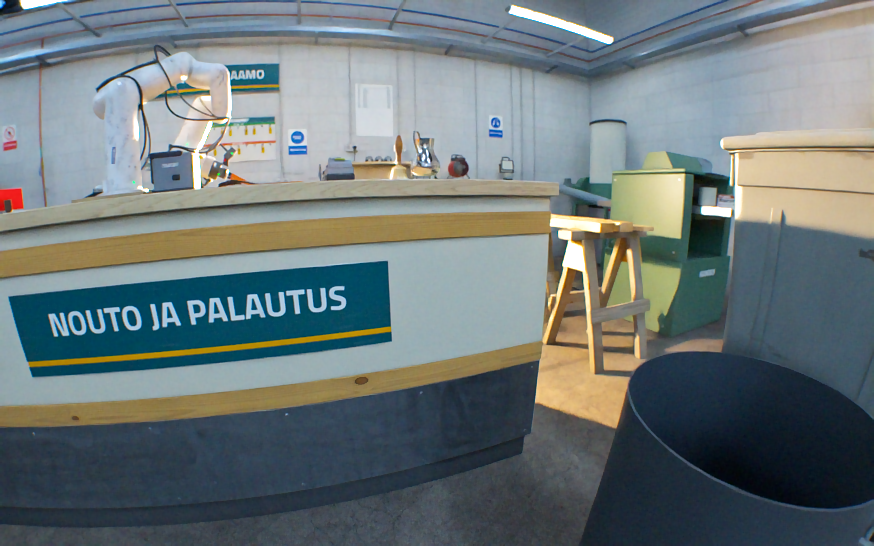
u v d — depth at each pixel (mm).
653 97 3488
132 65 2588
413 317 825
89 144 2600
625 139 3738
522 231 871
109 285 573
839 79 1637
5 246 468
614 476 407
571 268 1741
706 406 529
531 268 913
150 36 2406
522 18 3871
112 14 2363
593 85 4352
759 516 214
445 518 844
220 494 743
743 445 483
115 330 592
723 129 2765
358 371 806
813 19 1673
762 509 213
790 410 408
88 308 562
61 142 2473
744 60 2378
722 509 242
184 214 608
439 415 911
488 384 945
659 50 3067
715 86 2737
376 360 816
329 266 730
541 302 949
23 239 484
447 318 857
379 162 3416
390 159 3518
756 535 214
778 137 467
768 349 547
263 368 727
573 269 1750
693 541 263
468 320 879
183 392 671
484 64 3849
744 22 2107
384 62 3472
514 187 822
